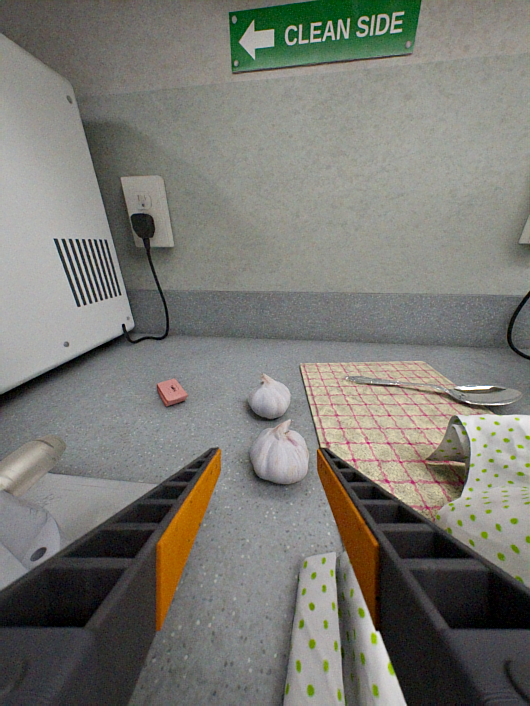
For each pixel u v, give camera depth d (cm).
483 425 17.4
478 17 31.3
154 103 39.5
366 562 5.5
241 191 43.0
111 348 48.2
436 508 18.2
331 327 49.3
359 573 6.0
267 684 11.2
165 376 37.7
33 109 30.9
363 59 34.2
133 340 52.2
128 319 49.4
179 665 11.8
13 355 30.0
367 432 25.6
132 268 51.8
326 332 49.9
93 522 16.4
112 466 22.4
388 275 45.6
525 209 38.7
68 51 38.2
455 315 45.1
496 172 37.3
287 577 14.8
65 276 36.0
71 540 15.4
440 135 36.4
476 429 17.4
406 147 37.5
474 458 17.6
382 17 32.1
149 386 35.1
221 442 25.0
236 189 43.0
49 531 13.9
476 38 32.0
